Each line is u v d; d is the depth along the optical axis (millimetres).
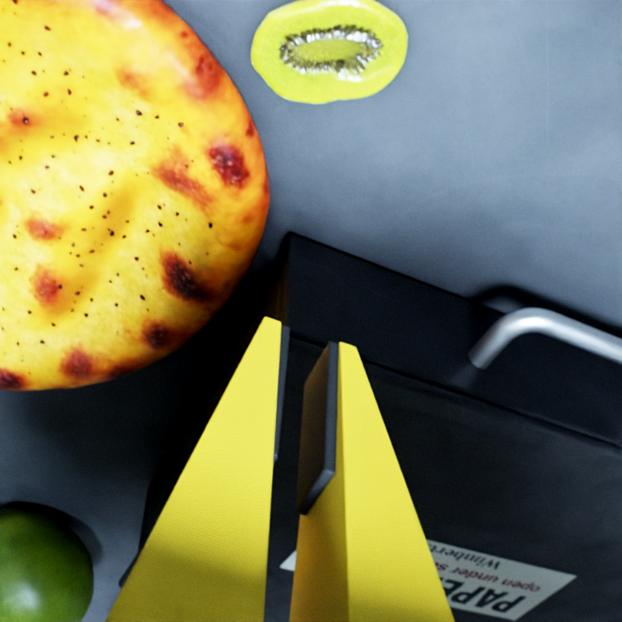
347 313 313
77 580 443
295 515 358
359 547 123
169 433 426
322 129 307
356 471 136
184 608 103
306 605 130
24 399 411
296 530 366
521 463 332
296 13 270
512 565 386
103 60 266
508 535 369
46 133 294
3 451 440
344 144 311
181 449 375
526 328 311
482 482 341
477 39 281
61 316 355
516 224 335
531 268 350
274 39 277
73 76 275
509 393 323
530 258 346
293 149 313
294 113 302
